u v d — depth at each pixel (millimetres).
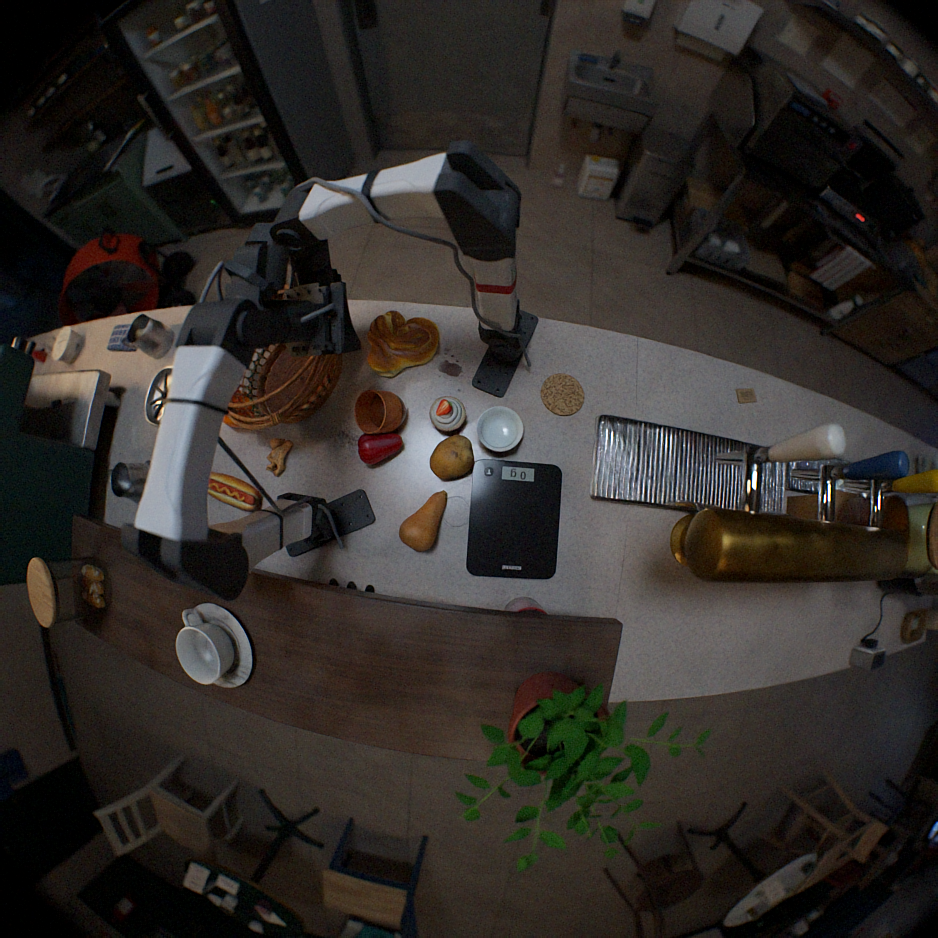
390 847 1413
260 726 1450
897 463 264
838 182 873
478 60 1120
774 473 743
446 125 1596
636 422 745
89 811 971
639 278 1780
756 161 954
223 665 419
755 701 1603
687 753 1558
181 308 725
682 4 512
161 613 469
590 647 510
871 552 347
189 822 930
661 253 1809
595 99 1037
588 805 301
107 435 681
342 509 698
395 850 1413
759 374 793
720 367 785
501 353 702
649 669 712
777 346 1806
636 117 1090
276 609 488
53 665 1289
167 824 904
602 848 1472
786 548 338
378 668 490
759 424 779
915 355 1539
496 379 738
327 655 487
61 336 618
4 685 680
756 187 1489
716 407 774
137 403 695
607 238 1794
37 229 765
